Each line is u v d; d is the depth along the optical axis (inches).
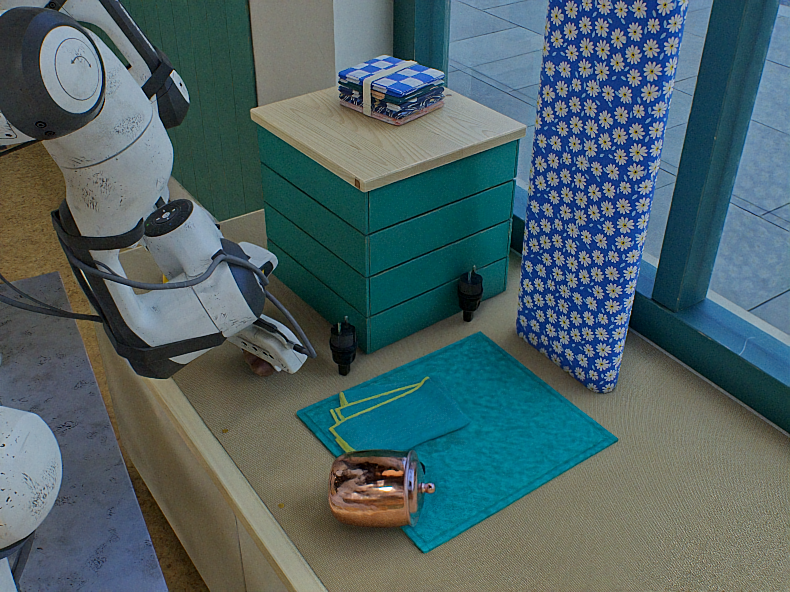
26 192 110.48
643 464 45.42
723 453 46.11
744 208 108.46
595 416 48.38
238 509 43.00
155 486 62.88
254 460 45.47
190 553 59.87
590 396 49.74
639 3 38.37
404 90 50.32
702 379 51.02
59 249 99.45
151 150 34.10
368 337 51.88
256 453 45.88
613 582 39.43
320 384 50.43
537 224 48.93
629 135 41.27
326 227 51.13
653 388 50.34
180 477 54.52
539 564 40.21
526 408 48.63
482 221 53.44
